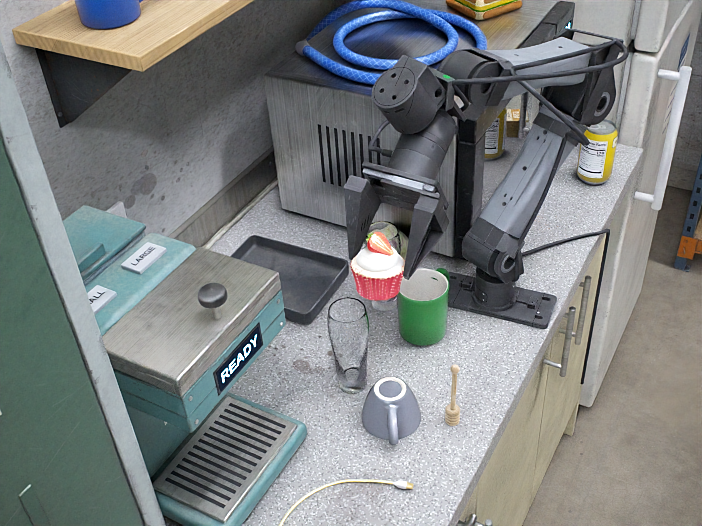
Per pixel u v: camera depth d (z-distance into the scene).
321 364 1.260
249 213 1.582
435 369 1.239
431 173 1.014
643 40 1.615
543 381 1.609
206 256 0.995
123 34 1.003
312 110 1.384
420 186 0.982
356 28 1.510
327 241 1.500
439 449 1.123
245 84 1.513
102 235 1.030
